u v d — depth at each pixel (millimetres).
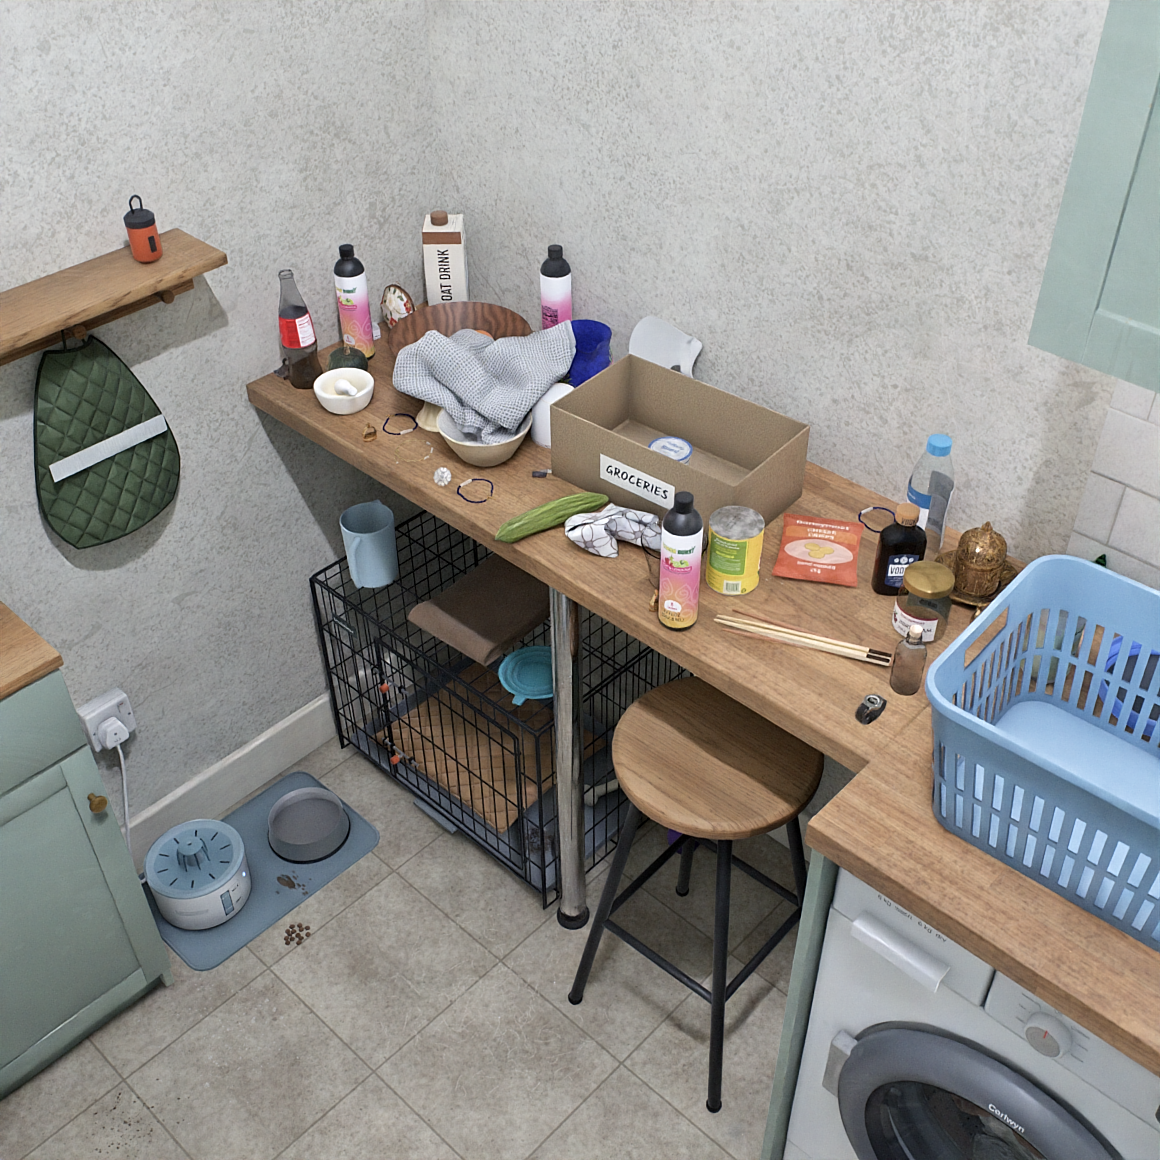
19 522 2056
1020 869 1452
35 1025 2145
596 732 2850
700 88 1873
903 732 1621
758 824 1835
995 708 1611
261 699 2657
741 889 2546
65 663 2247
